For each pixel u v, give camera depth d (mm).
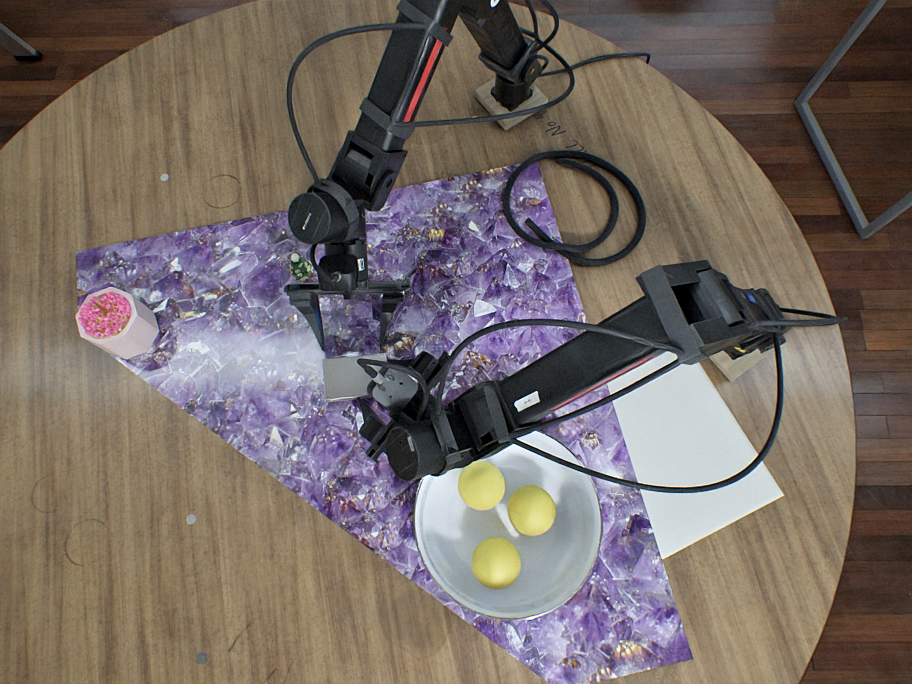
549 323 554
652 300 572
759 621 828
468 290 987
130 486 897
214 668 817
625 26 2092
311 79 1137
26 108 2031
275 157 1081
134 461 909
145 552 866
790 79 2009
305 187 1060
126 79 1142
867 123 1949
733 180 1055
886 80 2001
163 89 1133
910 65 2018
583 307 981
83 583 854
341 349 960
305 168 1073
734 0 2119
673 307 562
